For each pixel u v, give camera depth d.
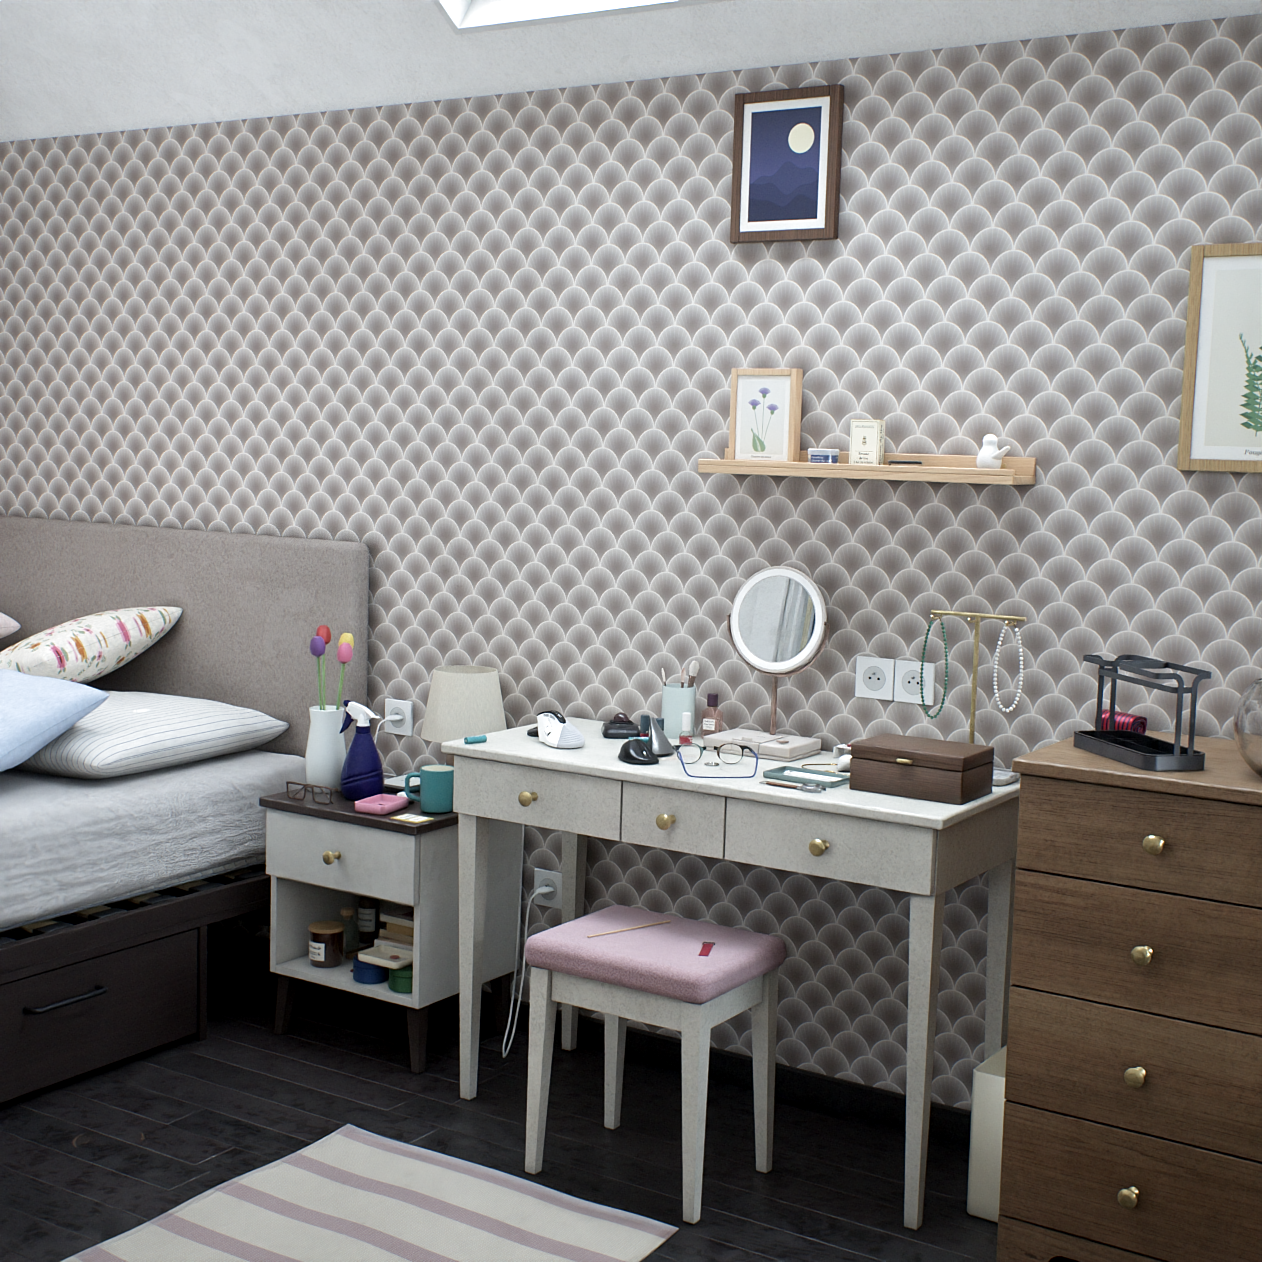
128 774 3.999
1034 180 3.319
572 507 3.950
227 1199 3.184
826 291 3.570
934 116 3.418
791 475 3.511
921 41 3.402
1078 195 3.276
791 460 3.584
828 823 3.143
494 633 4.097
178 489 4.632
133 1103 3.631
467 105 4.026
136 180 4.628
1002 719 3.433
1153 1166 2.853
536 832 4.074
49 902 3.662
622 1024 3.529
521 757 3.486
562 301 3.924
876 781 3.199
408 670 4.248
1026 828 2.926
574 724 3.870
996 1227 3.171
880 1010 3.624
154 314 4.630
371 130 4.185
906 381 3.489
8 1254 2.968
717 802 3.266
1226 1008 2.770
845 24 3.429
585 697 3.970
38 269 4.863
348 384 4.284
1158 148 3.192
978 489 3.424
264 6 3.985
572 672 3.984
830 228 3.532
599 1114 3.636
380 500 4.257
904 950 3.585
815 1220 3.174
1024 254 3.340
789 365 3.628
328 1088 3.738
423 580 4.202
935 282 3.441
